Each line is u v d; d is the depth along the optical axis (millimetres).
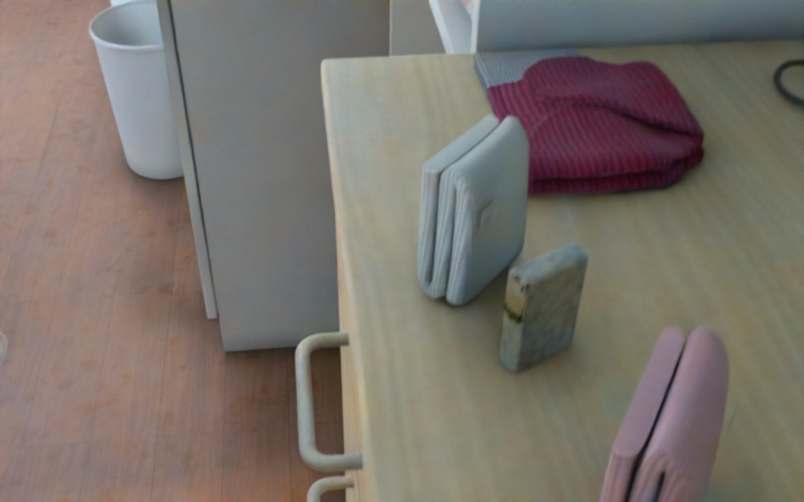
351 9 1306
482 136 450
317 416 1594
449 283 458
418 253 464
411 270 491
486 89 627
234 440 1552
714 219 529
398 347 448
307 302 1653
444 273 458
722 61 672
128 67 1920
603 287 483
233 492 1474
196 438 1554
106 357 1693
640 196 545
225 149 1429
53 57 2546
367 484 392
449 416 416
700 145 562
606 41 698
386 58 668
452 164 424
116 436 1555
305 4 1293
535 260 411
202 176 1456
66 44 2604
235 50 1325
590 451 402
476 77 649
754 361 444
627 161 539
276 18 1301
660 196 545
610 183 541
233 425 1577
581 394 427
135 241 1947
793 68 666
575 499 383
